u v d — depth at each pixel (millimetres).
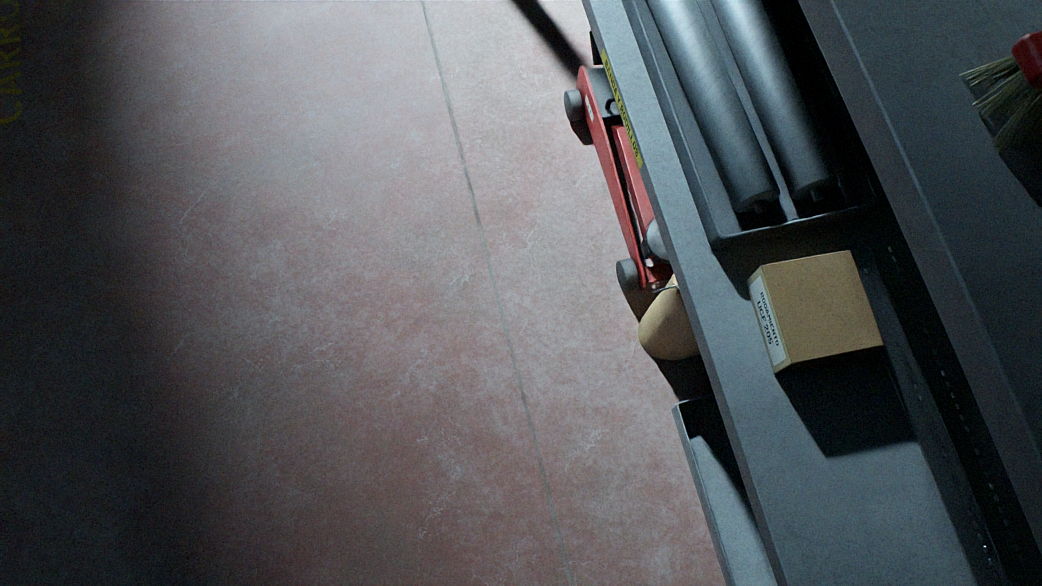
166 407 1297
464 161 1483
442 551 1242
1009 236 408
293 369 1330
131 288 1364
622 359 1365
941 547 739
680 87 897
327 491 1264
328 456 1283
